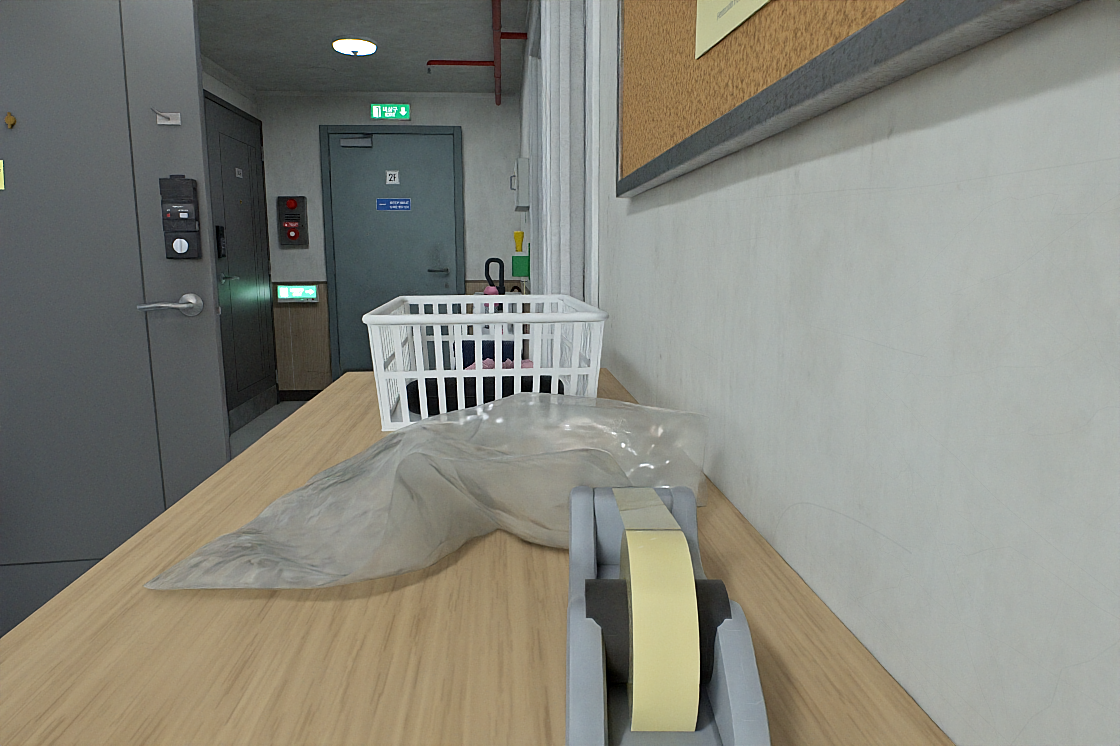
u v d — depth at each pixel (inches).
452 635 11.81
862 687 10.30
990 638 8.46
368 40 152.17
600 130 41.13
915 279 9.97
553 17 79.22
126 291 75.70
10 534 77.30
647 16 25.05
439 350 25.12
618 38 30.08
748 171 16.69
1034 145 7.63
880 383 10.97
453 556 14.94
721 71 16.83
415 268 211.12
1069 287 7.19
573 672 8.05
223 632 11.84
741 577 13.92
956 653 9.12
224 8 132.57
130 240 74.96
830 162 12.50
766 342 15.75
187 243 74.84
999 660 8.30
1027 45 7.68
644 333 29.35
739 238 17.42
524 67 161.48
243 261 184.11
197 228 75.21
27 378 75.13
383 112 202.62
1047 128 7.43
